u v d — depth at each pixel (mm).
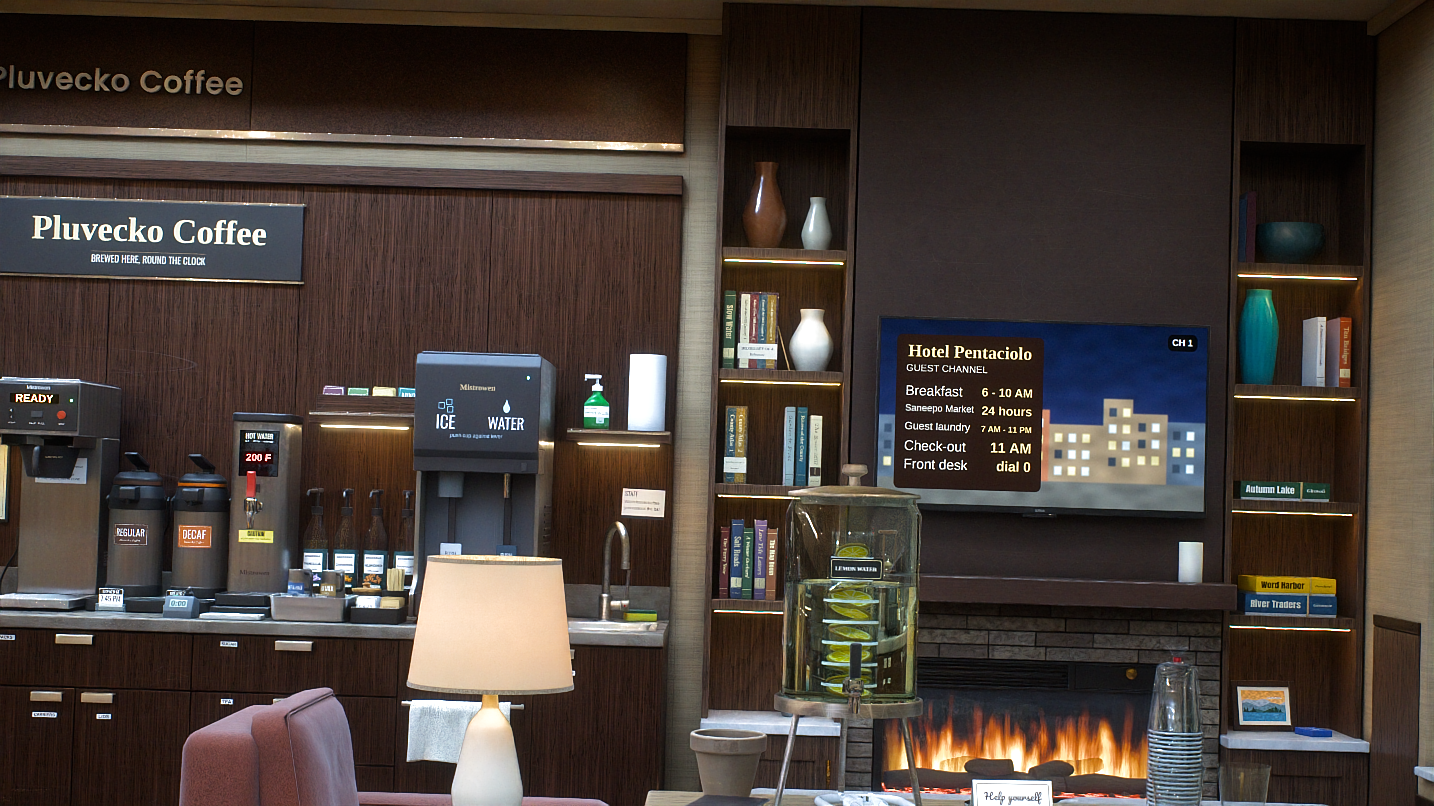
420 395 6218
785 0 6544
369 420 6571
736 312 6813
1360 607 6510
